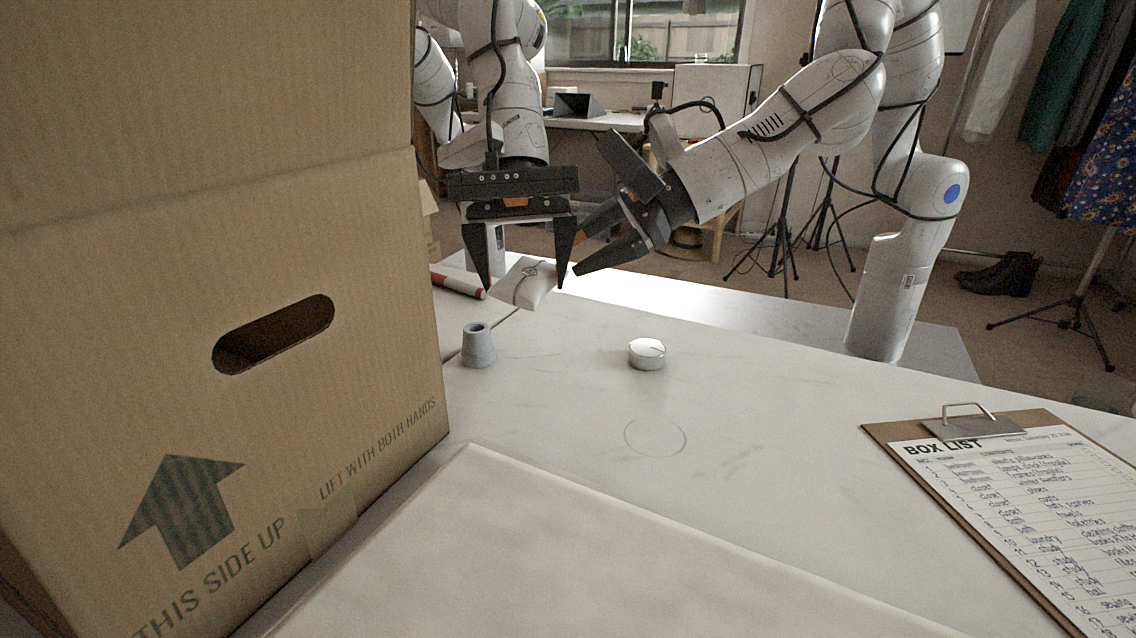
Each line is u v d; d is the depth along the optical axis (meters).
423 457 0.527
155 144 0.256
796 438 0.554
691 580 0.373
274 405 0.354
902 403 0.610
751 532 0.445
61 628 0.287
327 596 0.362
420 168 4.092
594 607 0.355
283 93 0.304
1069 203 2.061
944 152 2.686
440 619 0.347
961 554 0.427
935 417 0.587
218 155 0.285
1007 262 2.682
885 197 0.782
